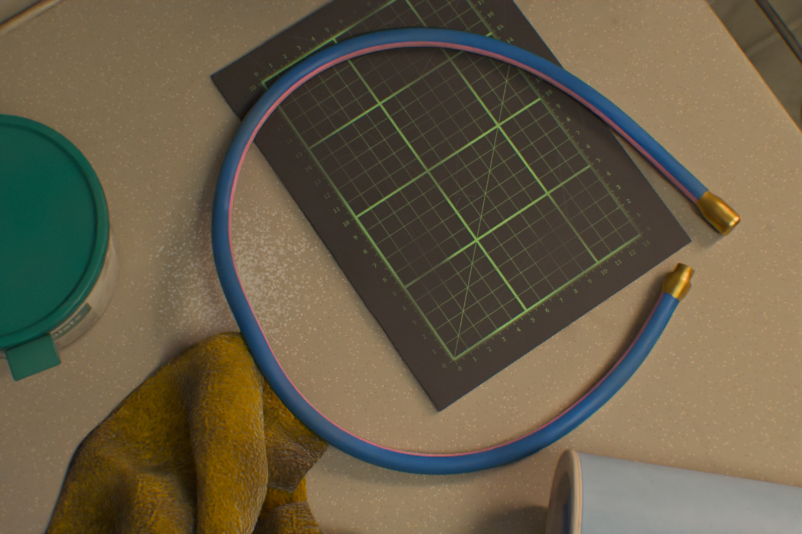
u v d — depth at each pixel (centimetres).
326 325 86.5
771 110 89.6
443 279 86.8
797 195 88.3
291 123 89.1
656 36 90.8
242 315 83.2
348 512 83.9
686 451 84.7
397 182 88.2
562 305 86.4
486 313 86.3
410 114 89.2
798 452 84.6
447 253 87.2
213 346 83.3
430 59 90.1
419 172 88.3
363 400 85.5
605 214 87.7
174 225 88.0
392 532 83.6
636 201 87.9
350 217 87.7
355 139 88.8
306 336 86.4
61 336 82.5
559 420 84.0
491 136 88.9
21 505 84.0
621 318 86.6
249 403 81.9
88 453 84.2
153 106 89.8
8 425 85.1
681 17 91.1
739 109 89.7
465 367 85.5
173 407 85.0
